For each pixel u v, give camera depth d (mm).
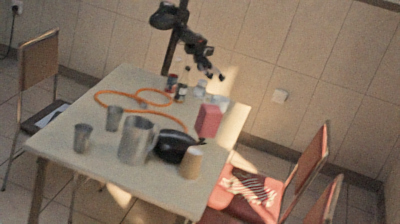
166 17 3010
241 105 2896
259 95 3983
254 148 4145
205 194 2113
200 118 2369
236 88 4030
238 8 3808
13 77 4395
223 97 2699
